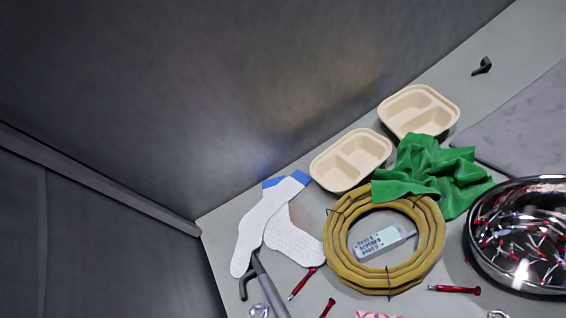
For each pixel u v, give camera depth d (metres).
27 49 0.450
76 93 0.490
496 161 0.593
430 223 0.518
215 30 0.522
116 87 0.504
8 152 0.456
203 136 0.609
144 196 0.637
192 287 0.550
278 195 0.697
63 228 0.425
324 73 0.671
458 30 0.838
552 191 0.490
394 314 0.475
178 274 0.544
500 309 0.439
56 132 0.507
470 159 0.609
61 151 0.524
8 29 0.436
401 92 0.759
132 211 0.570
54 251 0.390
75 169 0.498
